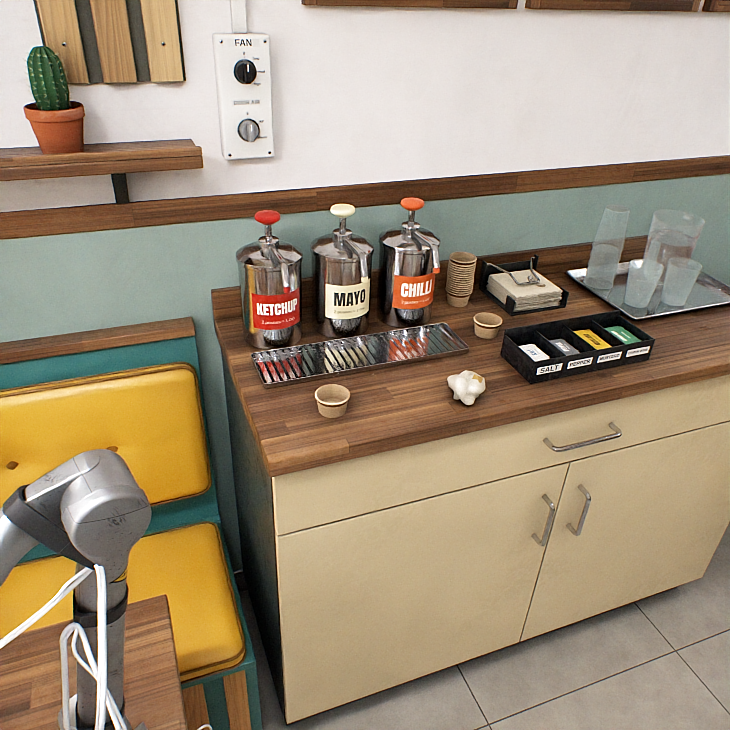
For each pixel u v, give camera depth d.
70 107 1.068
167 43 1.077
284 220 1.341
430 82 1.299
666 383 1.280
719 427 1.476
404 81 1.279
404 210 1.431
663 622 1.861
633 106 1.505
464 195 1.460
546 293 1.466
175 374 1.321
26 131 1.090
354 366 1.232
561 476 1.352
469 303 1.502
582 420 1.277
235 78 1.129
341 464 1.099
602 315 1.353
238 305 1.386
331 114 1.261
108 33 1.039
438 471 1.200
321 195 1.335
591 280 1.635
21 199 1.141
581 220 1.629
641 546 1.642
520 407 1.161
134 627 0.958
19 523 0.516
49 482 0.537
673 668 1.739
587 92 1.441
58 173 1.027
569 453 1.319
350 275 1.261
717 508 1.683
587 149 1.522
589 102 1.457
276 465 1.019
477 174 1.450
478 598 1.488
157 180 1.208
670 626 1.850
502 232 1.560
